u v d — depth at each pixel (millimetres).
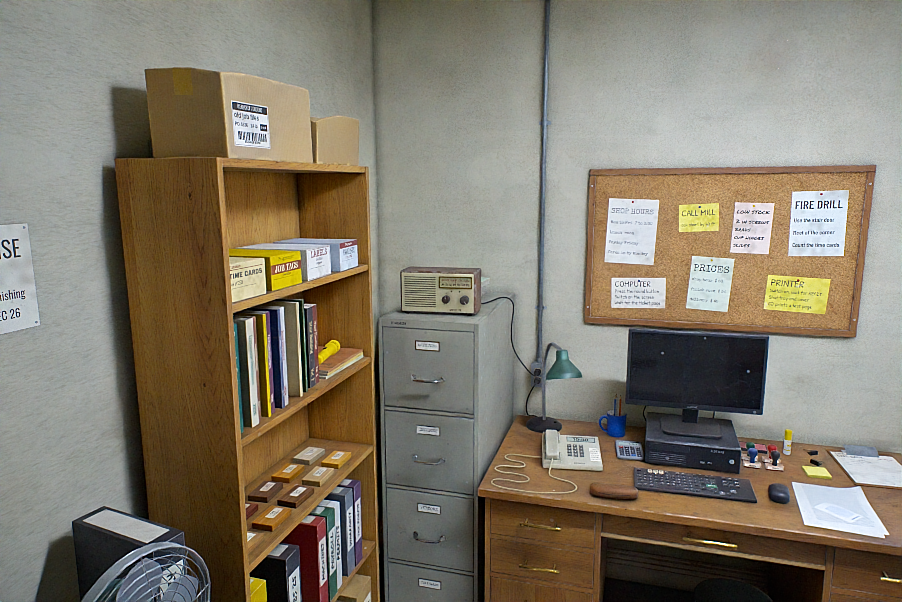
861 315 2534
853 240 2485
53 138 1358
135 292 1523
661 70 2578
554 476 2346
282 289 1692
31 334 1329
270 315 1713
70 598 1458
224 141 1443
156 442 1585
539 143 2761
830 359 2592
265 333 1656
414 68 2856
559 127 2726
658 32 2557
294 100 1717
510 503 2266
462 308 2370
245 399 1610
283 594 1798
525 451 2565
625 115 2645
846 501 2165
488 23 2733
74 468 1448
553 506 2192
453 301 2372
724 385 2454
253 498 1922
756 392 2429
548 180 2777
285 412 1733
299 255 1784
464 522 2398
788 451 2530
